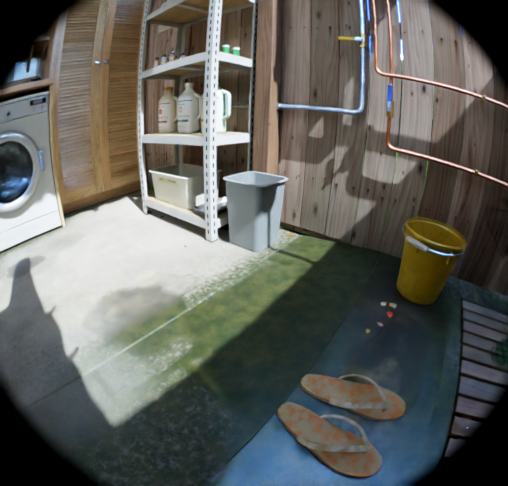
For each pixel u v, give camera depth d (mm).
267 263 1080
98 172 1634
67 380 485
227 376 560
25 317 642
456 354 538
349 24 799
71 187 1490
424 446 321
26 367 468
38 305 714
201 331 715
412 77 721
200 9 980
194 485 293
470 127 682
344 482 293
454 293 800
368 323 701
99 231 1300
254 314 781
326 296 839
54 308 721
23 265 924
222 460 351
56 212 1273
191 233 1314
